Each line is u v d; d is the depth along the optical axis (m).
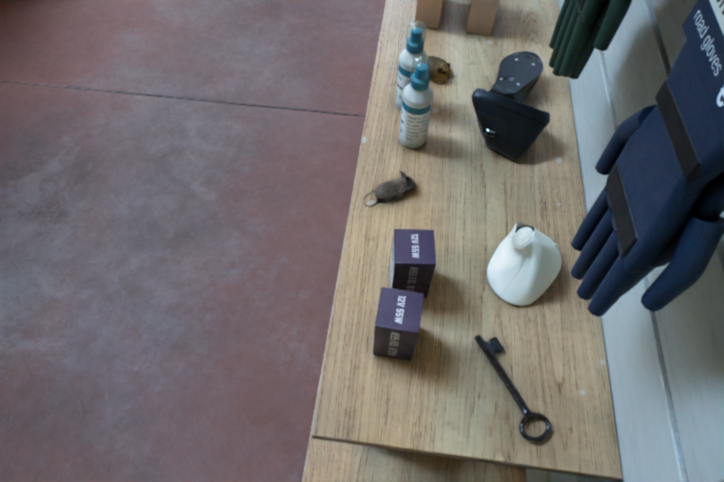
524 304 0.617
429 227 0.684
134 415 1.323
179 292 1.515
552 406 0.557
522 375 0.576
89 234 1.624
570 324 0.609
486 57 0.874
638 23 0.607
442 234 0.678
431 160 0.748
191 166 1.779
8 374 1.380
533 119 0.706
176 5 2.287
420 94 0.678
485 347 0.584
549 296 0.629
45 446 1.281
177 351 1.417
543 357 0.587
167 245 1.603
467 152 0.757
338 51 2.119
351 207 0.701
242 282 1.534
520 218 0.692
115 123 1.889
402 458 0.853
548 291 0.633
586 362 0.584
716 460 0.385
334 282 1.536
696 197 0.298
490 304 0.623
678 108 0.306
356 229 0.681
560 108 0.808
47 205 1.685
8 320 1.464
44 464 1.259
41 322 1.461
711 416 0.397
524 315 0.615
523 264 0.600
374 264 0.653
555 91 0.829
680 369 0.444
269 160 1.795
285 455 1.272
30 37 2.159
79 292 1.513
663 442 0.458
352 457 0.853
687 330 0.441
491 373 0.577
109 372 1.384
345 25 2.214
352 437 0.539
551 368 0.580
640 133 0.350
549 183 0.726
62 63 2.070
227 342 1.432
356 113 1.923
